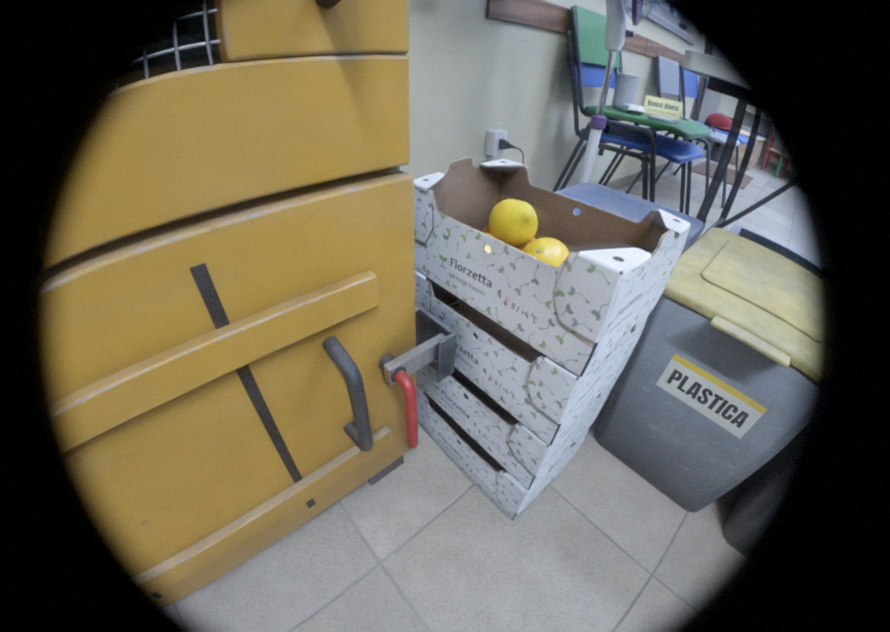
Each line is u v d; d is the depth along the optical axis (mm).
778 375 386
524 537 578
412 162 1048
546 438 432
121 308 222
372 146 299
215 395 311
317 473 471
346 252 331
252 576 511
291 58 223
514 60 1090
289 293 312
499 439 523
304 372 372
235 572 513
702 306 438
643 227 416
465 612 488
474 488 649
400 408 541
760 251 575
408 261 392
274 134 242
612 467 681
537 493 605
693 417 516
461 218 543
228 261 261
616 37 809
